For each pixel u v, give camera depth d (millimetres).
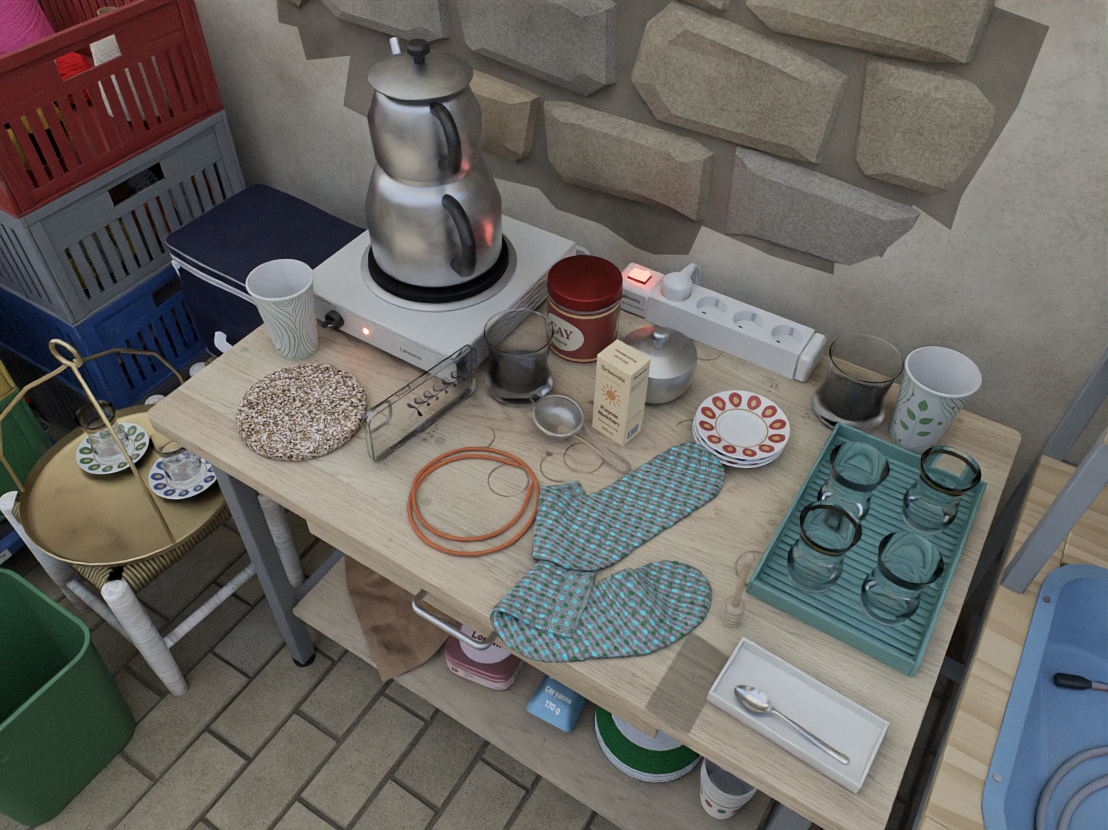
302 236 1401
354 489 975
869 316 1149
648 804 1177
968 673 842
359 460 1004
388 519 948
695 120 1118
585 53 1138
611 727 1186
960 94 931
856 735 786
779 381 1101
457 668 1281
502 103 1268
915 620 864
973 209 990
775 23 984
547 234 1213
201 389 1080
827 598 883
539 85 1237
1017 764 876
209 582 1611
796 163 1097
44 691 1168
